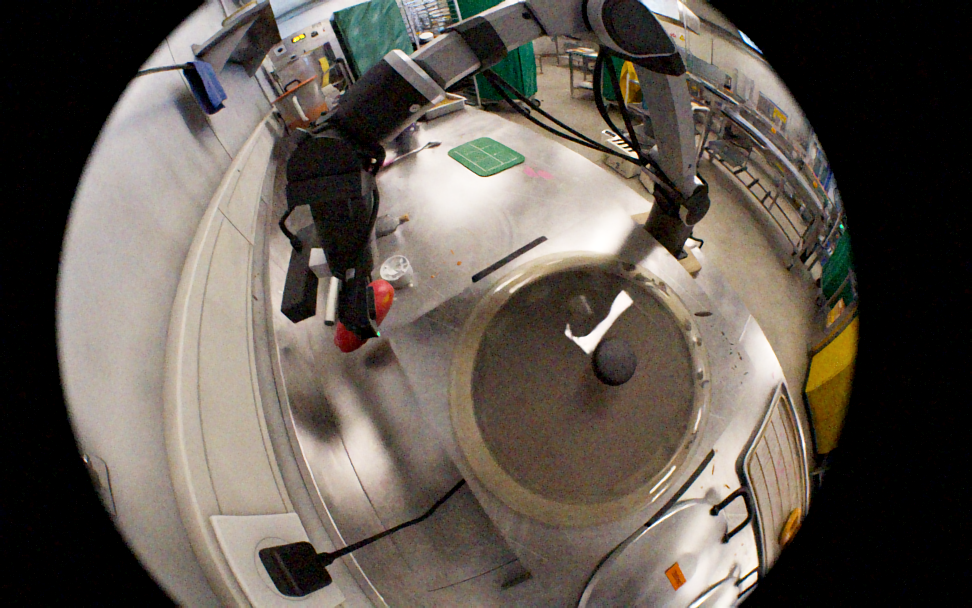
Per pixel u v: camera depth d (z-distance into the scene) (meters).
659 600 0.101
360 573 0.172
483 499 0.172
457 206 0.511
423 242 0.483
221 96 0.235
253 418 0.174
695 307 0.198
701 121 2.262
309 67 0.627
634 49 0.081
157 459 0.071
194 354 0.135
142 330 0.104
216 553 0.052
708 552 0.113
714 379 0.163
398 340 0.247
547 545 0.143
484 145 0.608
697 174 0.212
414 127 0.704
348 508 0.247
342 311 0.245
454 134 0.674
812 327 0.632
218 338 0.176
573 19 0.079
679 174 0.214
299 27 1.891
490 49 0.109
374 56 1.430
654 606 0.098
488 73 0.154
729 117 0.780
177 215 0.185
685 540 0.145
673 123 0.153
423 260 0.463
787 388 0.175
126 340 0.080
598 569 0.178
